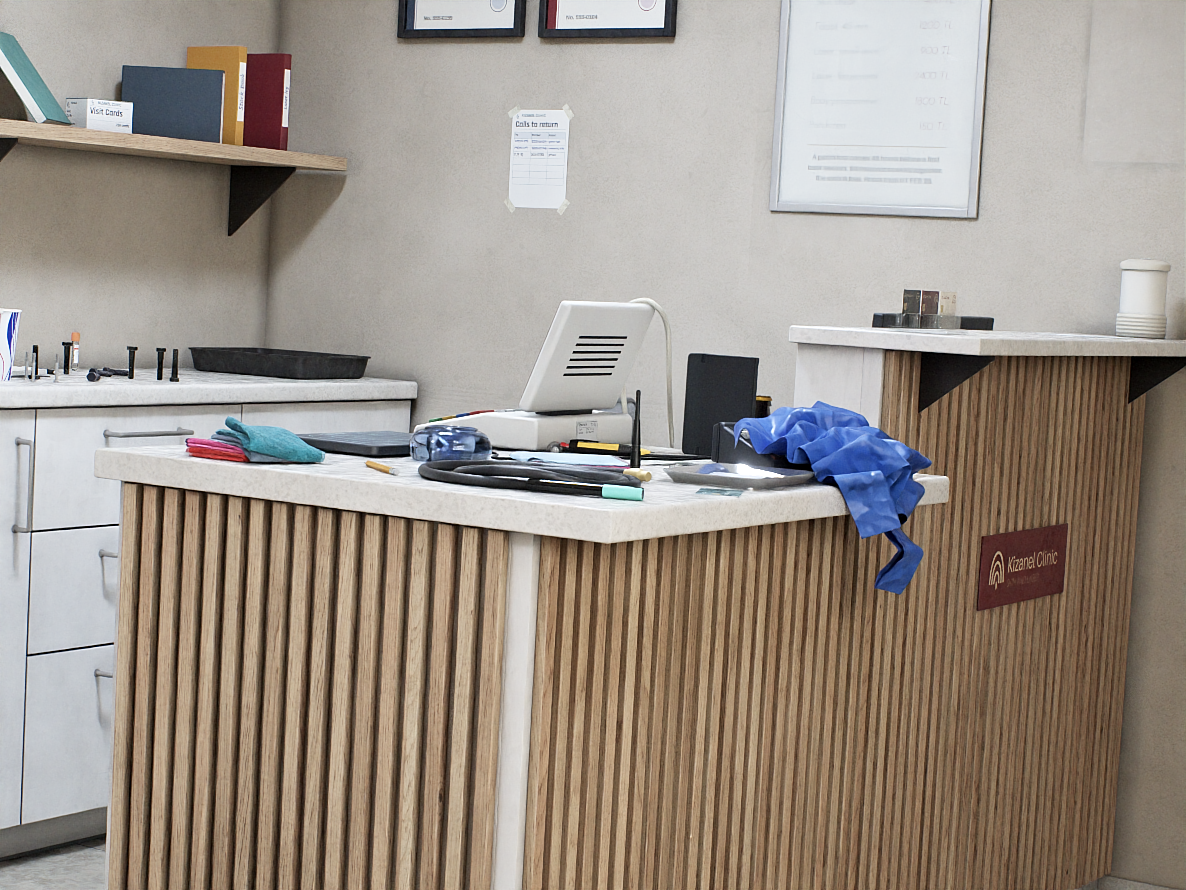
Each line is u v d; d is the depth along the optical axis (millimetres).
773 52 4719
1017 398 3789
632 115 4905
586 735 2792
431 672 2743
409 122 5223
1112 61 4333
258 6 5356
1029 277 4434
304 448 2954
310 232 5387
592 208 4966
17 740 4304
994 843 3871
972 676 3729
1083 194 4371
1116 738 4316
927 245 4547
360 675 2801
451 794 2732
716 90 4793
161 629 2976
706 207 4814
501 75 5084
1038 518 3904
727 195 4786
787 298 4718
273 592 2872
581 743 2773
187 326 5250
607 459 3150
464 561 2713
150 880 2999
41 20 4807
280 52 5421
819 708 3287
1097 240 4359
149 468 2965
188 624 2950
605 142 4943
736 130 4771
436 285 5195
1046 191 4411
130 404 4459
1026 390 3818
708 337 4820
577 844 2803
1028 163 4429
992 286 4476
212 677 2933
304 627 2850
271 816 2885
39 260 4860
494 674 2695
